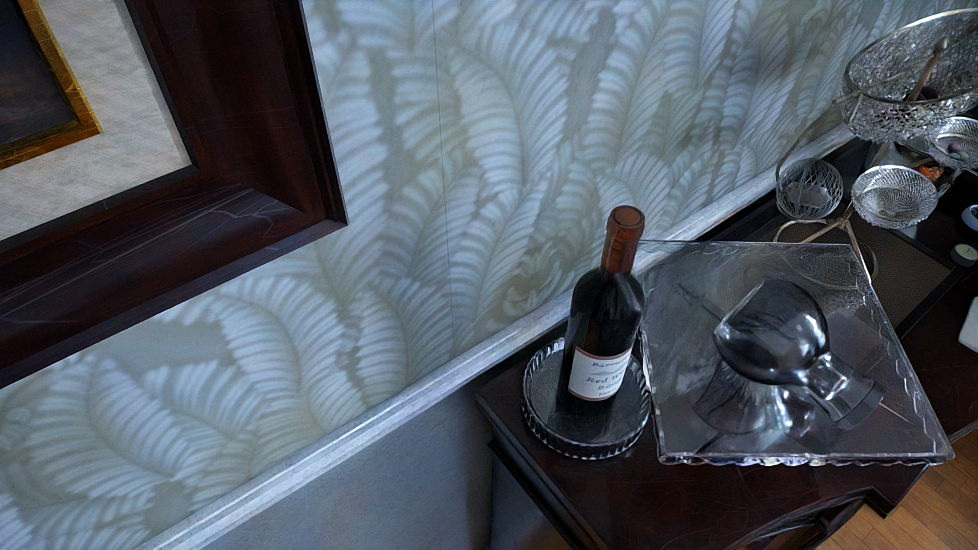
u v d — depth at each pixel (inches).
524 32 20.04
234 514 25.42
